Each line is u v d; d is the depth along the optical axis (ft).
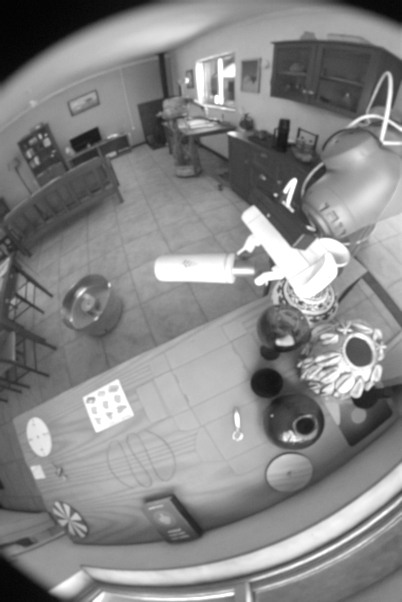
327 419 2.214
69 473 1.682
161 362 2.452
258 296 5.734
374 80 1.310
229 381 2.387
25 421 1.882
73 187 5.782
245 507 1.744
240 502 1.774
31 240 6.053
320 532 1.010
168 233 6.746
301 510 1.455
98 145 8.957
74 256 6.413
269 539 1.132
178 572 0.743
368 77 1.325
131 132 10.262
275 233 1.043
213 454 2.023
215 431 2.140
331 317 2.231
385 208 0.781
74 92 4.085
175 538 1.348
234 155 6.017
